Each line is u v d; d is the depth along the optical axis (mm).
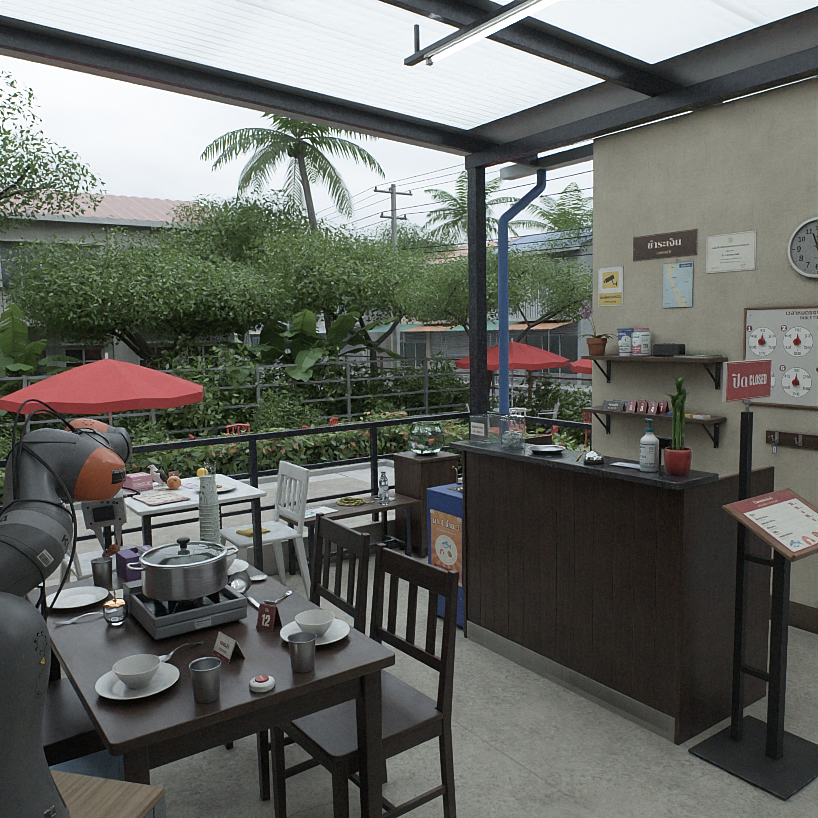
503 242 5793
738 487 2959
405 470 5324
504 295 5834
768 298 3925
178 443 4571
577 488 3189
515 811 2481
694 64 4050
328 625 2092
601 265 4819
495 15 3159
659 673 2907
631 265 4627
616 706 3093
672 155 4331
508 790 2596
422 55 3592
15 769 1216
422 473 5184
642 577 2942
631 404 4510
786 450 3906
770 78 3696
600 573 3118
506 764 2753
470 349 5759
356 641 2087
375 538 5427
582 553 3193
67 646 2084
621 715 3075
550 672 3400
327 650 2031
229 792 2613
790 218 3798
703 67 4088
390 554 2527
